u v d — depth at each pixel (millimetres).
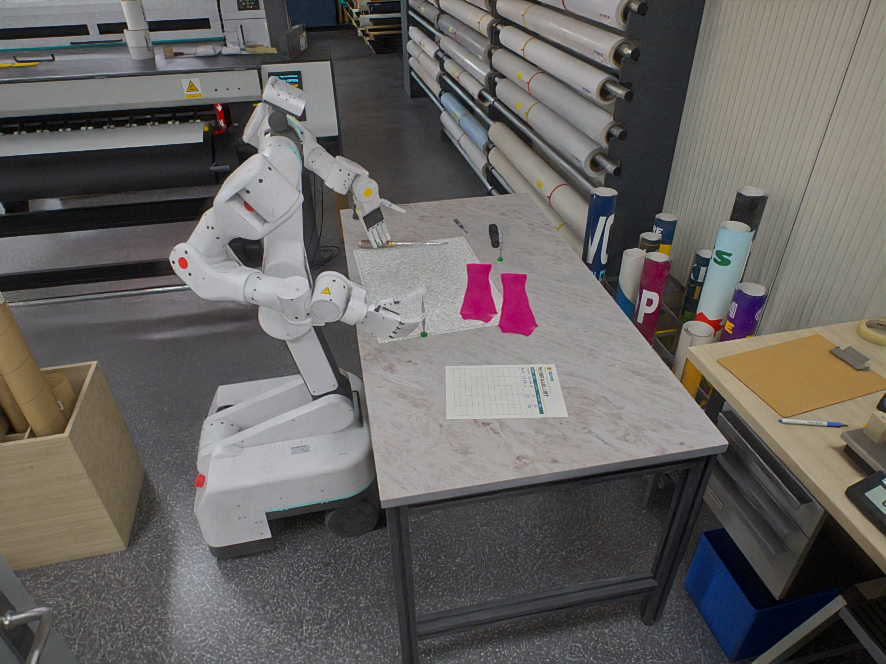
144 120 3063
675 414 1485
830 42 1760
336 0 10656
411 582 1494
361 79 7791
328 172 1922
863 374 1487
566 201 3016
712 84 2290
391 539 1384
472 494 1348
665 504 2231
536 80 3182
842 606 1404
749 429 1492
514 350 1709
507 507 2233
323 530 2166
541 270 2078
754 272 2210
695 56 2365
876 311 1736
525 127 3550
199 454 1998
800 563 1400
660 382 1584
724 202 2318
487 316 1837
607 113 2591
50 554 2049
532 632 1849
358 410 2265
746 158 2167
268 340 3125
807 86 1862
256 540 2015
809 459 1270
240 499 1893
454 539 2125
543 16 2983
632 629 1851
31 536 1986
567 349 1709
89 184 2794
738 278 1943
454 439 1430
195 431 2590
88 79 2619
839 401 1409
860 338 1613
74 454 1840
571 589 1719
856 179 1740
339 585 1989
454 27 4606
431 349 1721
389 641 1835
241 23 4337
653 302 2115
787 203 2008
